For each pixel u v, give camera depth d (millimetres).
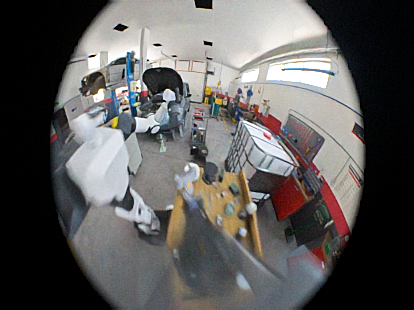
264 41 1431
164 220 942
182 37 2439
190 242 50
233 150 1833
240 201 684
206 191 705
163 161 1921
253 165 926
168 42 2747
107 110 2525
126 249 499
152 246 724
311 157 939
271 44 1358
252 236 449
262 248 878
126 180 295
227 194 721
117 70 1410
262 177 965
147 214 556
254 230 453
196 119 2772
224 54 3935
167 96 432
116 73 1434
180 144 2539
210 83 7359
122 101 5563
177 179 454
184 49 3889
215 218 554
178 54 4761
